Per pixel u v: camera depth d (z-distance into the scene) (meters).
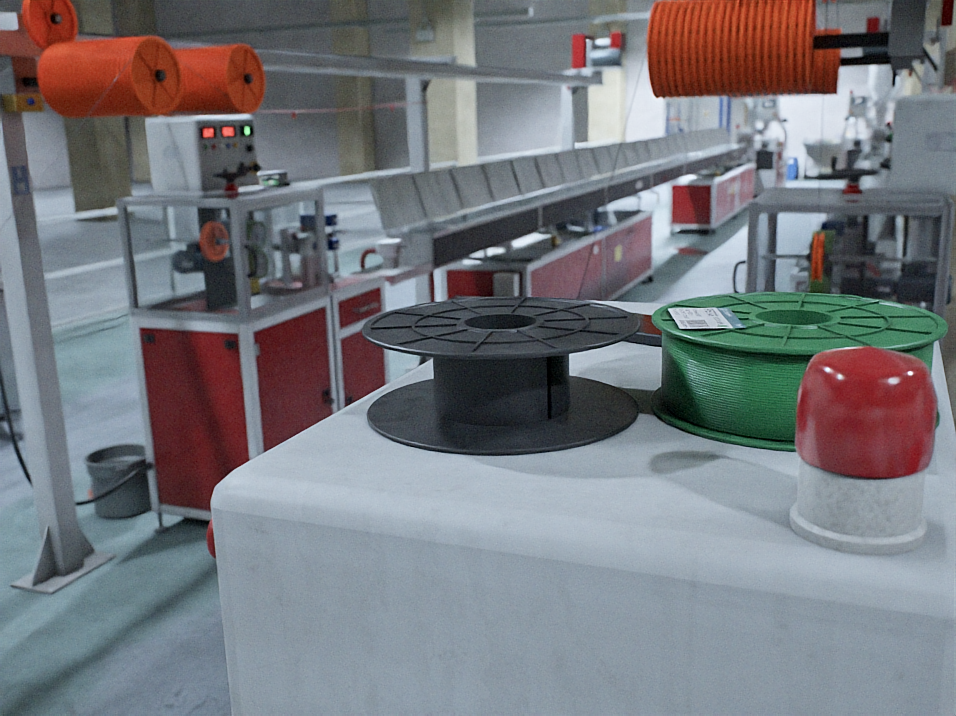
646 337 0.912
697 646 0.504
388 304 9.021
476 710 0.566
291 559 0.591
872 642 0.469
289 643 0.608
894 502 0.474
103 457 4.458
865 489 0.473
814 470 0.489
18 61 3.125
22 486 4.728
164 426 4.009
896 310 0.719
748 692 0.499
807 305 0.745
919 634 0.459
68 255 13.034
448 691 0.570
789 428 0.627
